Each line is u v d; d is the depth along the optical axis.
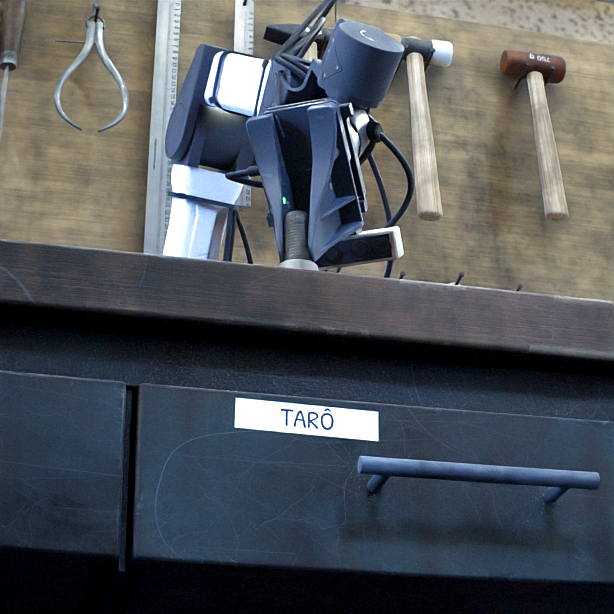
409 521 1.051
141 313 1.060
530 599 1.122
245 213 1.926
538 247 2.005
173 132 1.580
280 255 1.153
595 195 2.064
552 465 1.094
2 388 1.025
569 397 1.143
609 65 2.172
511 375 1.140
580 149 2.092
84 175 1.898
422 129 1.978
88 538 0.993
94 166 1.906
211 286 1.080
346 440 1.066
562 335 1.129
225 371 1.088
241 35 2.015
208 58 1.541
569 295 1.984
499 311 1.126
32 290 1.048
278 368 1.099
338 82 1.255
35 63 1.953
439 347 1.109
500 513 1.069
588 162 2.086
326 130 1.176
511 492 1.078
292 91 1.311
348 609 1.138
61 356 1.064
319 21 1.412
